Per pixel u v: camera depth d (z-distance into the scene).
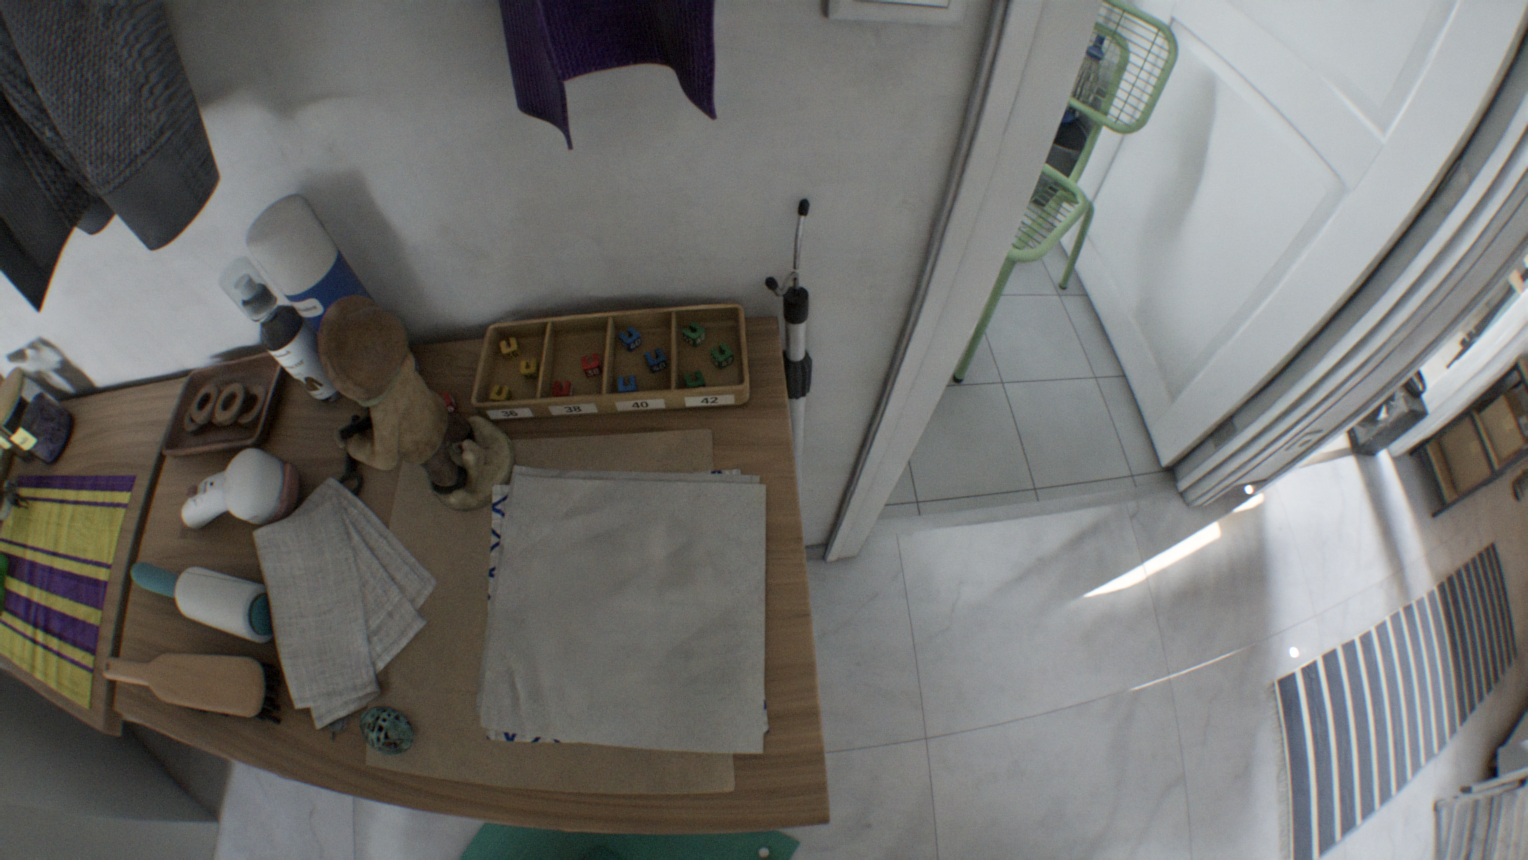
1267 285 0.855
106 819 0.463
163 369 0.488
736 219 0.422
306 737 0.310
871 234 0.441
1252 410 0.967
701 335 0.472
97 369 0.460
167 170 0.192
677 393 0.429
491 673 0.342
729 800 0.306
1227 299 0.980
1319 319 0.721
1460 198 0.368
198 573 0.331
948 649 1.080
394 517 0.403
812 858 0.875
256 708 0.290
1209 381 1.066
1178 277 1.141
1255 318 0.899
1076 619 1.091
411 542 0.393
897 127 0.354
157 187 0.188
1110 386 1.398
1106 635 1.065
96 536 0.376
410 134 0.322
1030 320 1.516
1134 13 0.906
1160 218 1.172
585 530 0.397
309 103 0.282
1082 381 1.408
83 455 0.432
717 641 0.357
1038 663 1.049
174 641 0.333
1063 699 1.004
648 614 0.366
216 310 0.426
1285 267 0.797
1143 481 1.251
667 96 0.327
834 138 0.362
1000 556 1.177
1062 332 1.494
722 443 0.436
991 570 1.161
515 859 0.852
